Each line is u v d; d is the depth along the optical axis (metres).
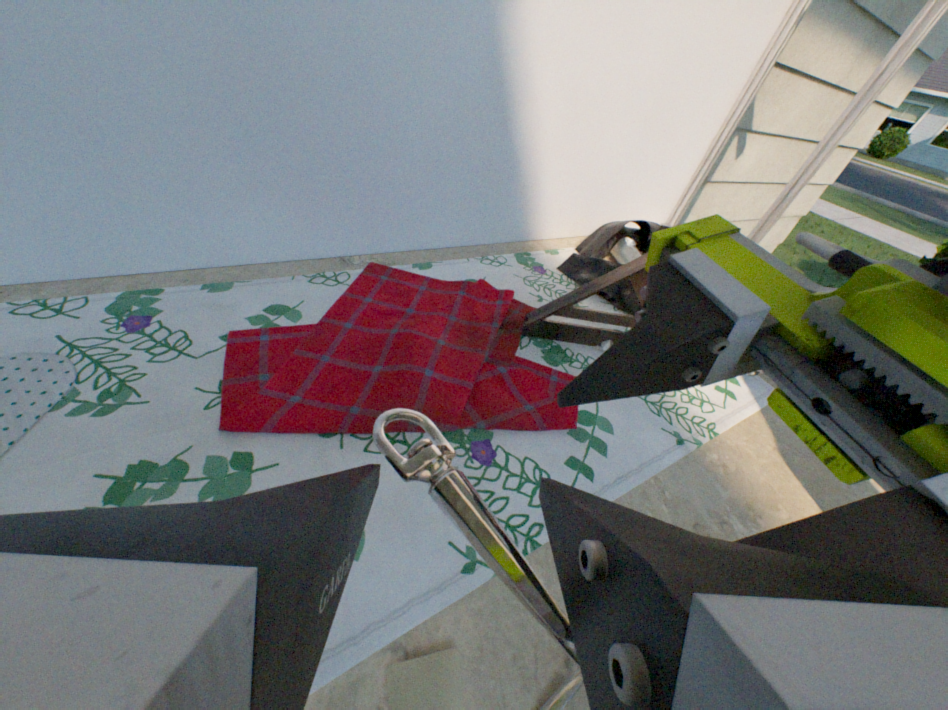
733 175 0.891
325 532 0.054
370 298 0.428
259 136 0.354
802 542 0.076
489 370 0.366
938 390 0.085
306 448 0.277
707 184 0.874
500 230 0.592
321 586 0.055
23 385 0.268
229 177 0.365
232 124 0.338
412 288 0.460
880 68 0.484
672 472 0.328
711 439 0.368
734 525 0.300
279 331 0.360
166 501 0.232
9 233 0.316
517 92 0.449
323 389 0.317
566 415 0.330
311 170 0.397
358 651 0.197
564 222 0.654
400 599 0.218
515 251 0.600
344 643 0.198
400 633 0.206
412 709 0.179
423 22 0.356
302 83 0.343
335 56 0.341
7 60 0.256
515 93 0.449
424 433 0.307
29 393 0.264
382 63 0.362
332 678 0.187
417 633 0.208
